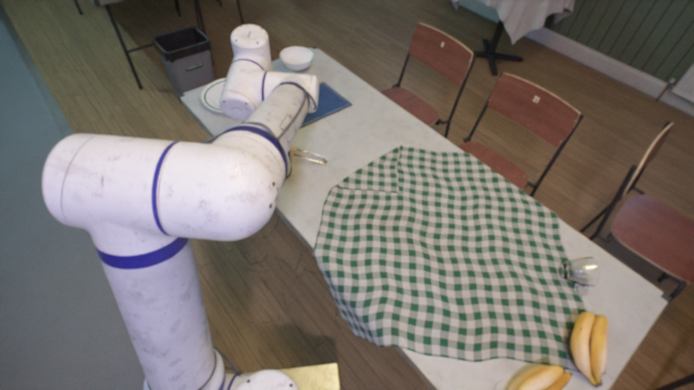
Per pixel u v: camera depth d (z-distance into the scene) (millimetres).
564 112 1693
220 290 1905
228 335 1763
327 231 1268
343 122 1642
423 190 1409
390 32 3733
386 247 1240
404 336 1051
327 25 3761
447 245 1257
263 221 528
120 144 505
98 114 2724
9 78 2946
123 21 3610
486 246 1262
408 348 1033
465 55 1966
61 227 2097
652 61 3126
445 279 1175
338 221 1298
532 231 1312
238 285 1927
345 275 1159
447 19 3978
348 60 3361
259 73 1010
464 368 1008
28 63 3083
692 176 2615
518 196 1412
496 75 3323
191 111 1648
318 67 1912
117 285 574
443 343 1047
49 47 3256
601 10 3236
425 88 3140
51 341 1707
